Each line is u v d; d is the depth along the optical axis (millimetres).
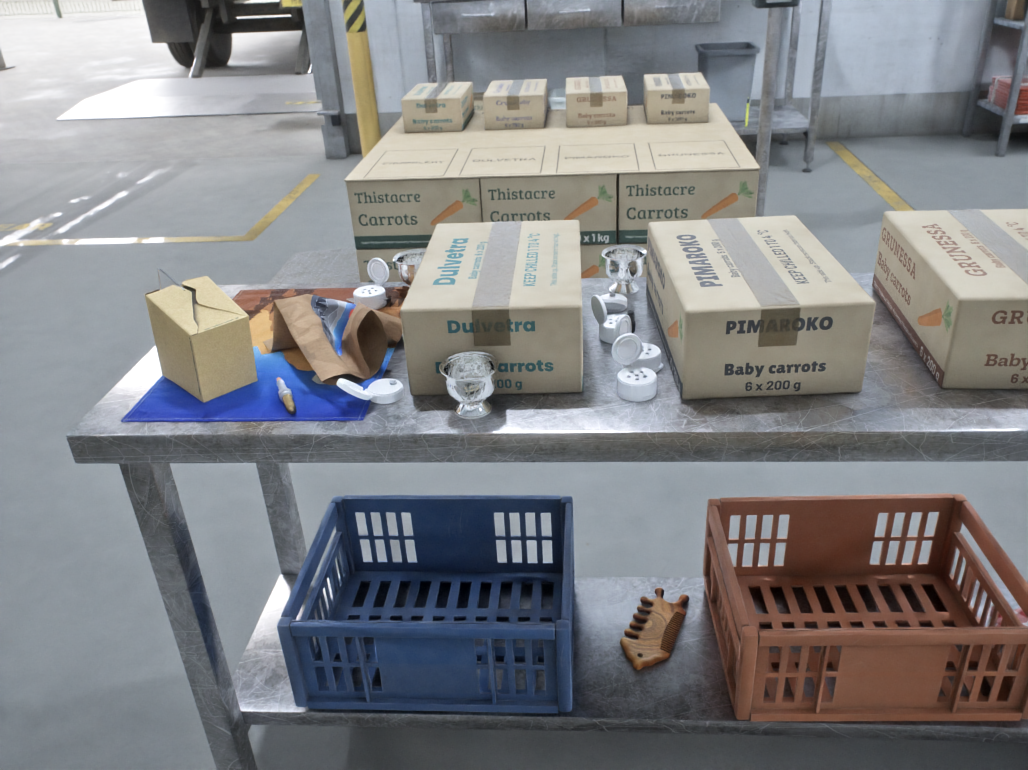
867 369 998
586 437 908
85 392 2632
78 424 969
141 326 3057
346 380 977
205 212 4267
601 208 2385
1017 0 4447
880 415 908
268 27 8637
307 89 6915
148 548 1061
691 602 1407
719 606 1343
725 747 1418
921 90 4839
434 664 1194
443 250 1099
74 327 3076
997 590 1250
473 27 4172
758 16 4711
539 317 934
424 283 1002
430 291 979
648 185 2347
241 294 1291
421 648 1181
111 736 1496
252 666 1330
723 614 1319
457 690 1216
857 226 3642
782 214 3830
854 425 893
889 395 943
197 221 4140
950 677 1250
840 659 1138
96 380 2700
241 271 3505
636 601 1415
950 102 4857
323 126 5043
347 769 1415
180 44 8501
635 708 1226
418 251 1264
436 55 4914
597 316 1084
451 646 1176
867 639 1108
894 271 1108
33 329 3077
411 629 1153
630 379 958
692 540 1884
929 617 1334
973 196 3925
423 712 1237
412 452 932
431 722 1241
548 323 937
